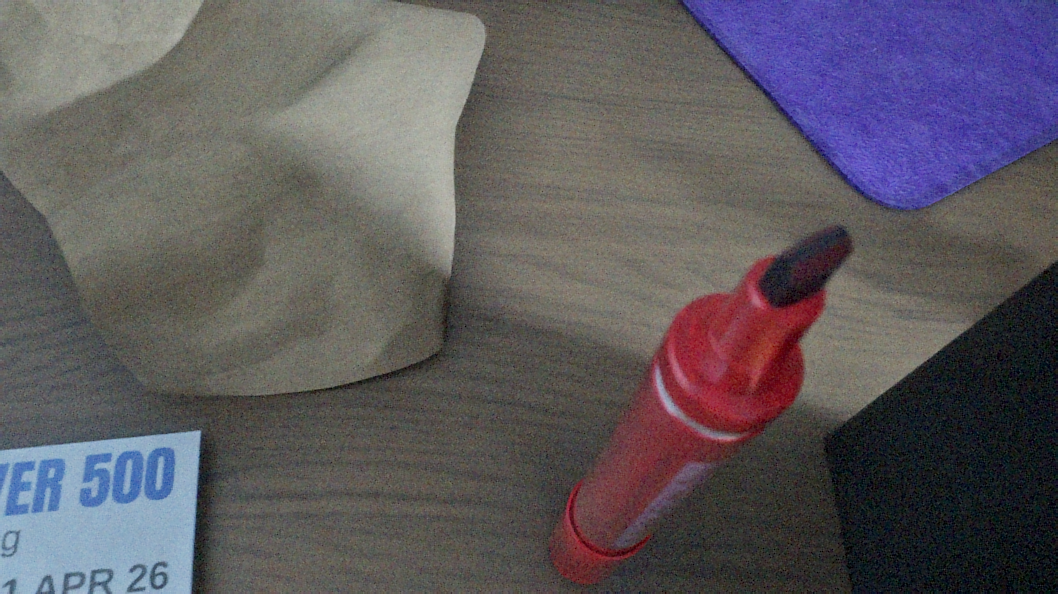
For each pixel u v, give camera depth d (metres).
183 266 0.168
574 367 0.216
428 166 0.208
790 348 0.077
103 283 0.159
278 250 0.182
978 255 0.250
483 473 0.198
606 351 0.220
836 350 0.226
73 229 0.157
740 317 0.076
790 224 0.249
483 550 0.188
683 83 0.279
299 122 0.186
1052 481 0.126
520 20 0.289
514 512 0.194
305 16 0.222
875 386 0.221
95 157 0.237
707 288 0.234
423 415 0.205
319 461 0.196
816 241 0.067
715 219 0.248
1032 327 0.133
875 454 0.183
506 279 0.229
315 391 0.206
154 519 0.180
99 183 0.227
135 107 0.244
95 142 0.239
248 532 0.185
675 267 0.237
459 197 0.243
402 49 0.209
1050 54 0.304
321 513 0.189
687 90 0.277
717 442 0.090
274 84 0.222
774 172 0.260
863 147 0.268
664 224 0.245
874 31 0.301
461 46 0.230
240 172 0.175
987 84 0.291
